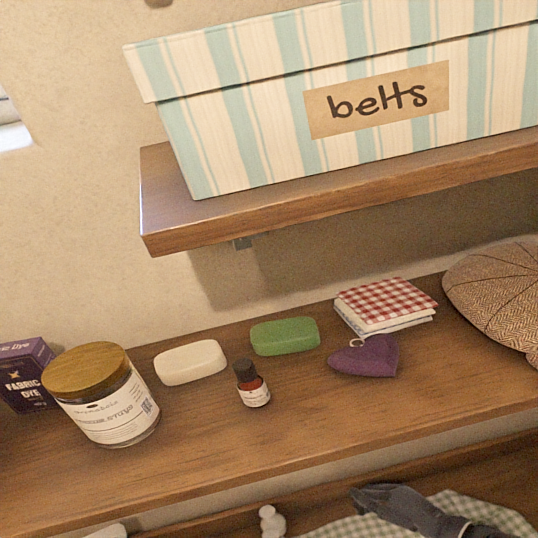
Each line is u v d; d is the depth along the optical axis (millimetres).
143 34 462
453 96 308
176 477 475
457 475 1023
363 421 494
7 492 497
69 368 488
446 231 679
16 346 554
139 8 449
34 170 518
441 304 647
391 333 612
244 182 320
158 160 450
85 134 506
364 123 308
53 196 539
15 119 727
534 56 301
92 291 624
